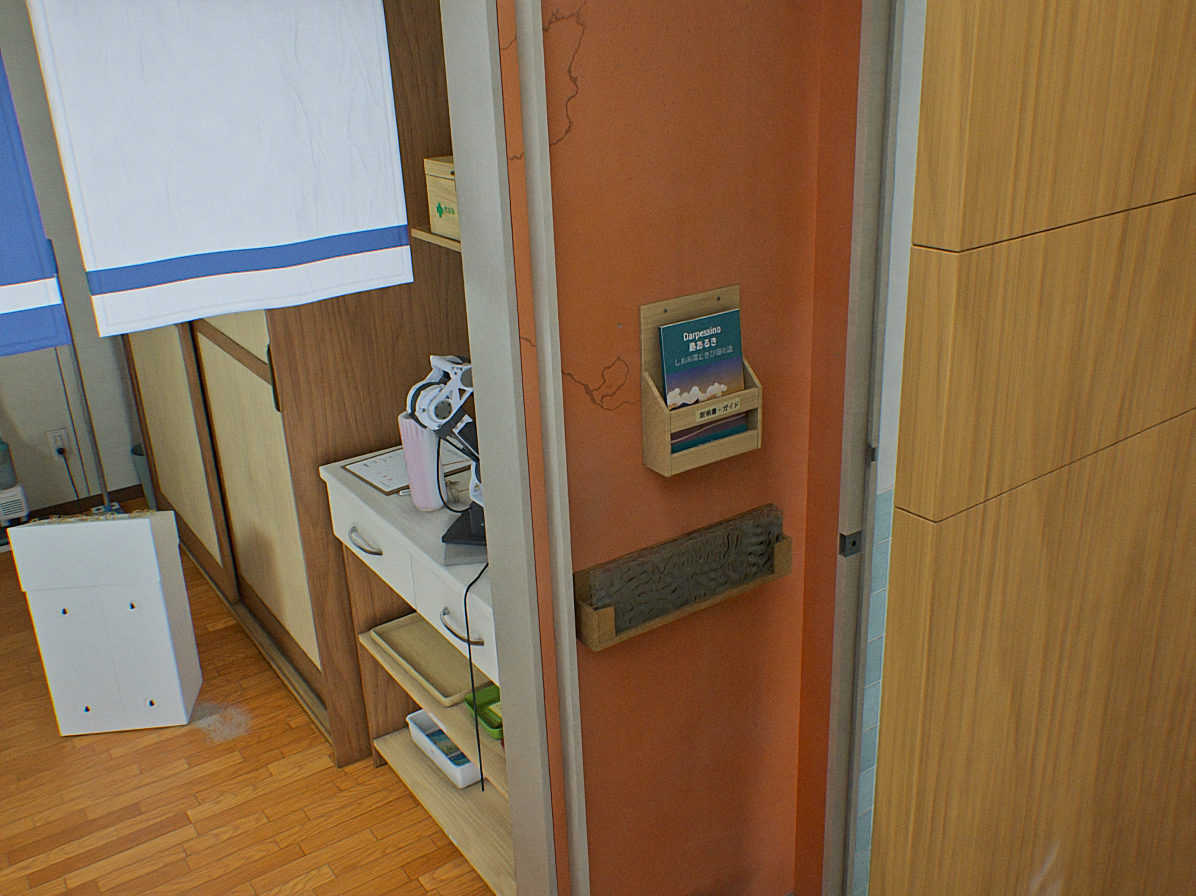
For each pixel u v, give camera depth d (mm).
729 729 2007
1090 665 778
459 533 2160
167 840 2670
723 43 1562
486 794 2643
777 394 1826
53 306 1314
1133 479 738
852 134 1654
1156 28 606
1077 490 698
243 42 1341
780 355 1803
